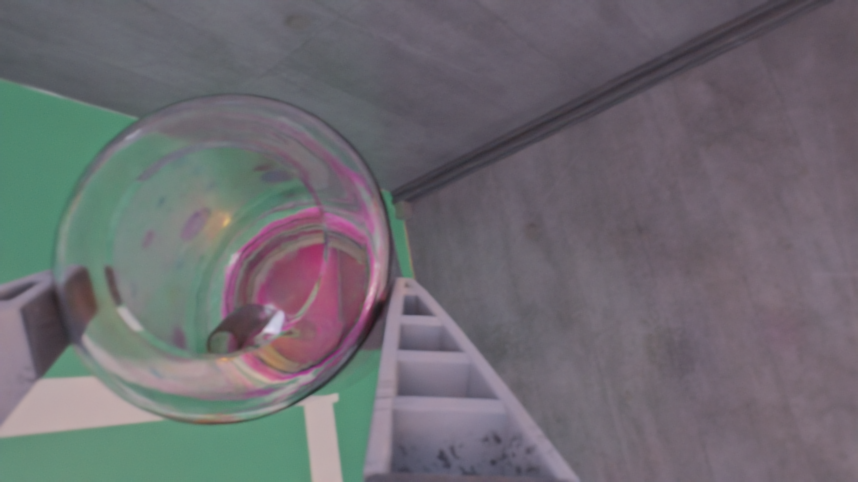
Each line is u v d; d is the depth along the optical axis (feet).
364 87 1.912
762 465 1.763
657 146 2.074
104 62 1.595
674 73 2.050
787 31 1.878
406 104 2.051
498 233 2.415
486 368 0.344
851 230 1.710
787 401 1.747
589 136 2.232
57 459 1.403
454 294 2.505
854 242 1.702
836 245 1.726
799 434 1.719
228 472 1.706
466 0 1.615
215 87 1.777
